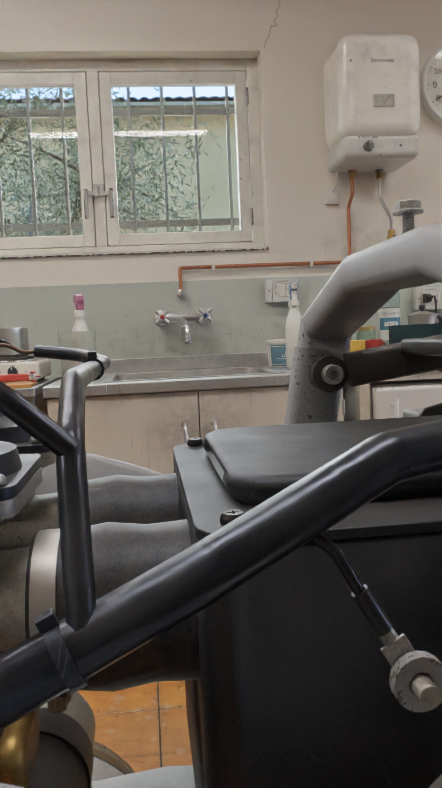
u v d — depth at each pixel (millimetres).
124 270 2420
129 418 1889
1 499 225
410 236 272
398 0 2439
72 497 174
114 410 1882
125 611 168
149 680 252
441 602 226
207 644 229
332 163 2363
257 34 2397
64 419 188
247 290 2472
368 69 2186
